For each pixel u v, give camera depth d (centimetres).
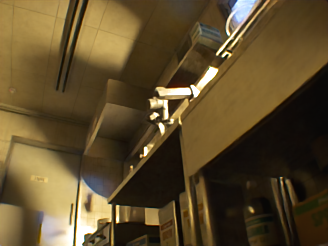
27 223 224.9
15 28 242.7
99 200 337.1
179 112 187.0
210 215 80.9
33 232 223.3
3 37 249.5
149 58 293.7
